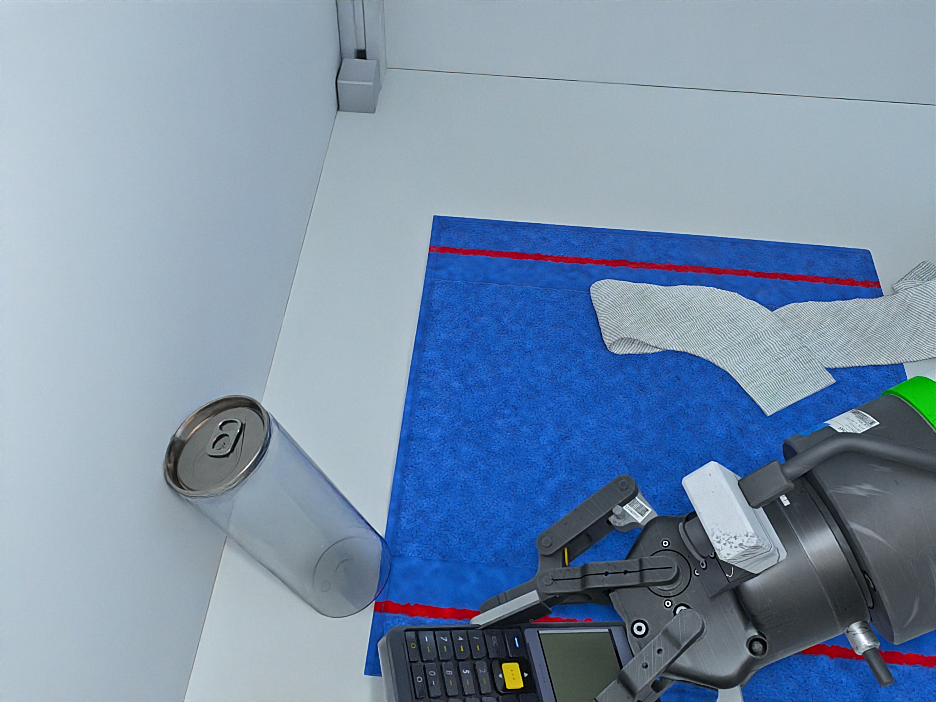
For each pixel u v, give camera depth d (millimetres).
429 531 601
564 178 840
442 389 676
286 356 696
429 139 869
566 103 913
